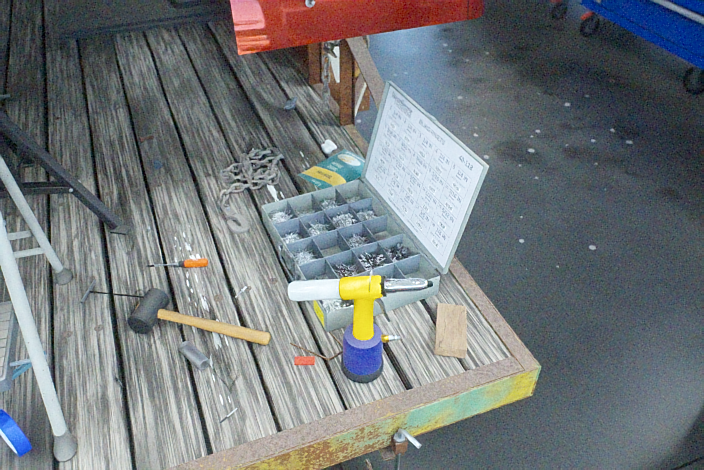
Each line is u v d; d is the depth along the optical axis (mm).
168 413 1301
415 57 3832
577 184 2794
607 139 3089
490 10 4437
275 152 2029
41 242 1460
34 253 1490
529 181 2813
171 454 1229
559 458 1766
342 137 2148
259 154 2036
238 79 2514
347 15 1491
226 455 1221
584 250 2451
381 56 3844
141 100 2357
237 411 1305
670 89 3499
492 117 3260
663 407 1895
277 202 1764
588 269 2367
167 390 1346
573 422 1856
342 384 1357
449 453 1779
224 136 2205
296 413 1301
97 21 2864
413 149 1610
